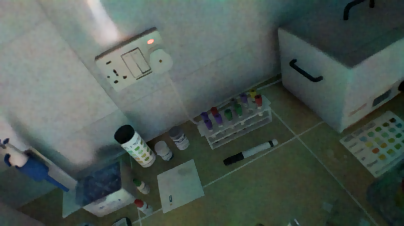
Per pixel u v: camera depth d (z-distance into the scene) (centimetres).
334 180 40.5
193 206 45.8
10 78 40.5
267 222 39.3
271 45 59.6
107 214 50.5
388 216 32.8
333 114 43.9
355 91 37.6
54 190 61.1
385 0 42.8
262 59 61.4
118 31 43.6
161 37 44.7
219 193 46.1
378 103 43.7
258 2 50.7
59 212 54.9
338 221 33.1
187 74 55.6
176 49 50.5
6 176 53.3
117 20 42.3
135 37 44.7
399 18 37.4
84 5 38.5
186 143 56.2
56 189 61.1
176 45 50.0
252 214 41.2
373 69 35.7
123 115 56.0
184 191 48.2
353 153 42.6
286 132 51.2
